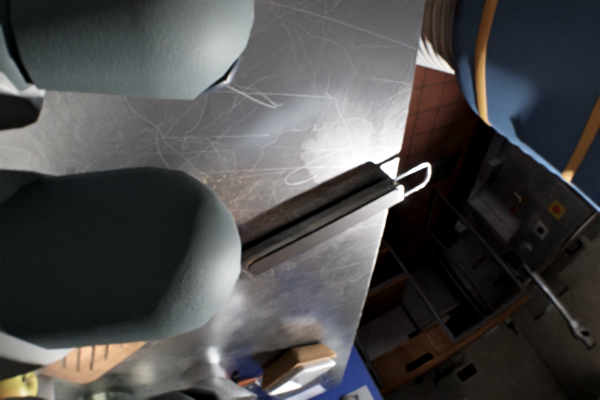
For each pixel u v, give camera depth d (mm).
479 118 1747
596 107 335
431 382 2552
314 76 165
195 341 335
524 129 508
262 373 546
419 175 1906
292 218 247
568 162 442
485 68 481
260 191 211
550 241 1497
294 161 204
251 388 583
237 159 184
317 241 257
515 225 1854
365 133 213
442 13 514
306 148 201
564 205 1350
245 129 171
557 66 361
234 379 490
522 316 2716
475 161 1963
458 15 460
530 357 2572
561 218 1389
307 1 132
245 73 147
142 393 401
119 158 149
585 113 361
